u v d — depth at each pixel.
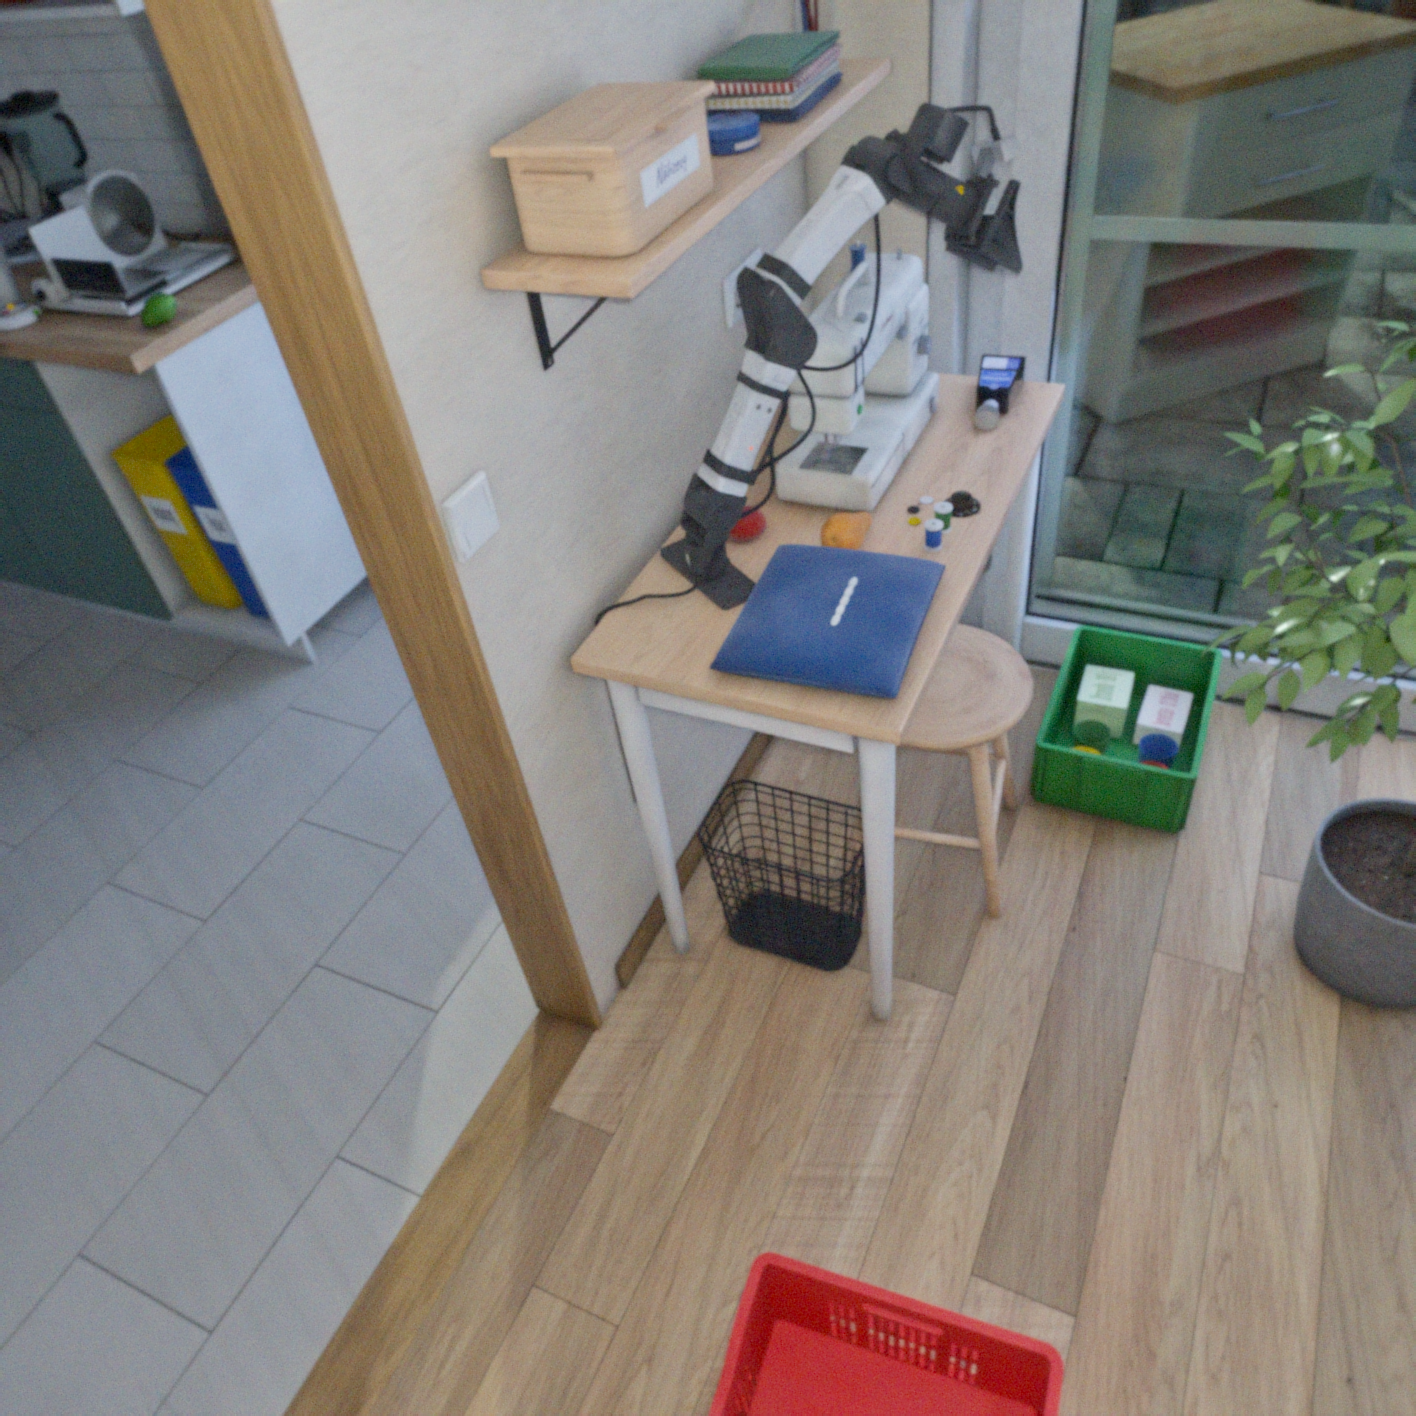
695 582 1.701
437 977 2.143
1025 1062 1.869
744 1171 1.788
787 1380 1.546
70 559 3.000
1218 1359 1.515
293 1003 2.140
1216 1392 1.487
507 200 1.303
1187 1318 1.556
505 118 1.270
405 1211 1.807
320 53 1.019
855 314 1.700
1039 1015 1.930
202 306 2.437
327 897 2.330
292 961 2.215
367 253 1.122
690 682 1.543
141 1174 1.911
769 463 1.630
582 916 1.870
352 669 2.907
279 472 2.698
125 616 3.216
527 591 1.514
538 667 1.580
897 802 2.335
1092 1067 1.848
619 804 1.909
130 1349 1.697
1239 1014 1.888
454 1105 1.937
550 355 1.429
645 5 1.476
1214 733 2.373
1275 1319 1.543
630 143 1.184
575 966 1.879
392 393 1.187
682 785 2.140
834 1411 1.511
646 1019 2.019
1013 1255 1.645
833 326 1.677
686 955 2.112
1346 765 2.264
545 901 1.772
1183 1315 1.560
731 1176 1.784
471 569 1.389
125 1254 1.809
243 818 2.538
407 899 2.299
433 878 2.333
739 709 1.586
